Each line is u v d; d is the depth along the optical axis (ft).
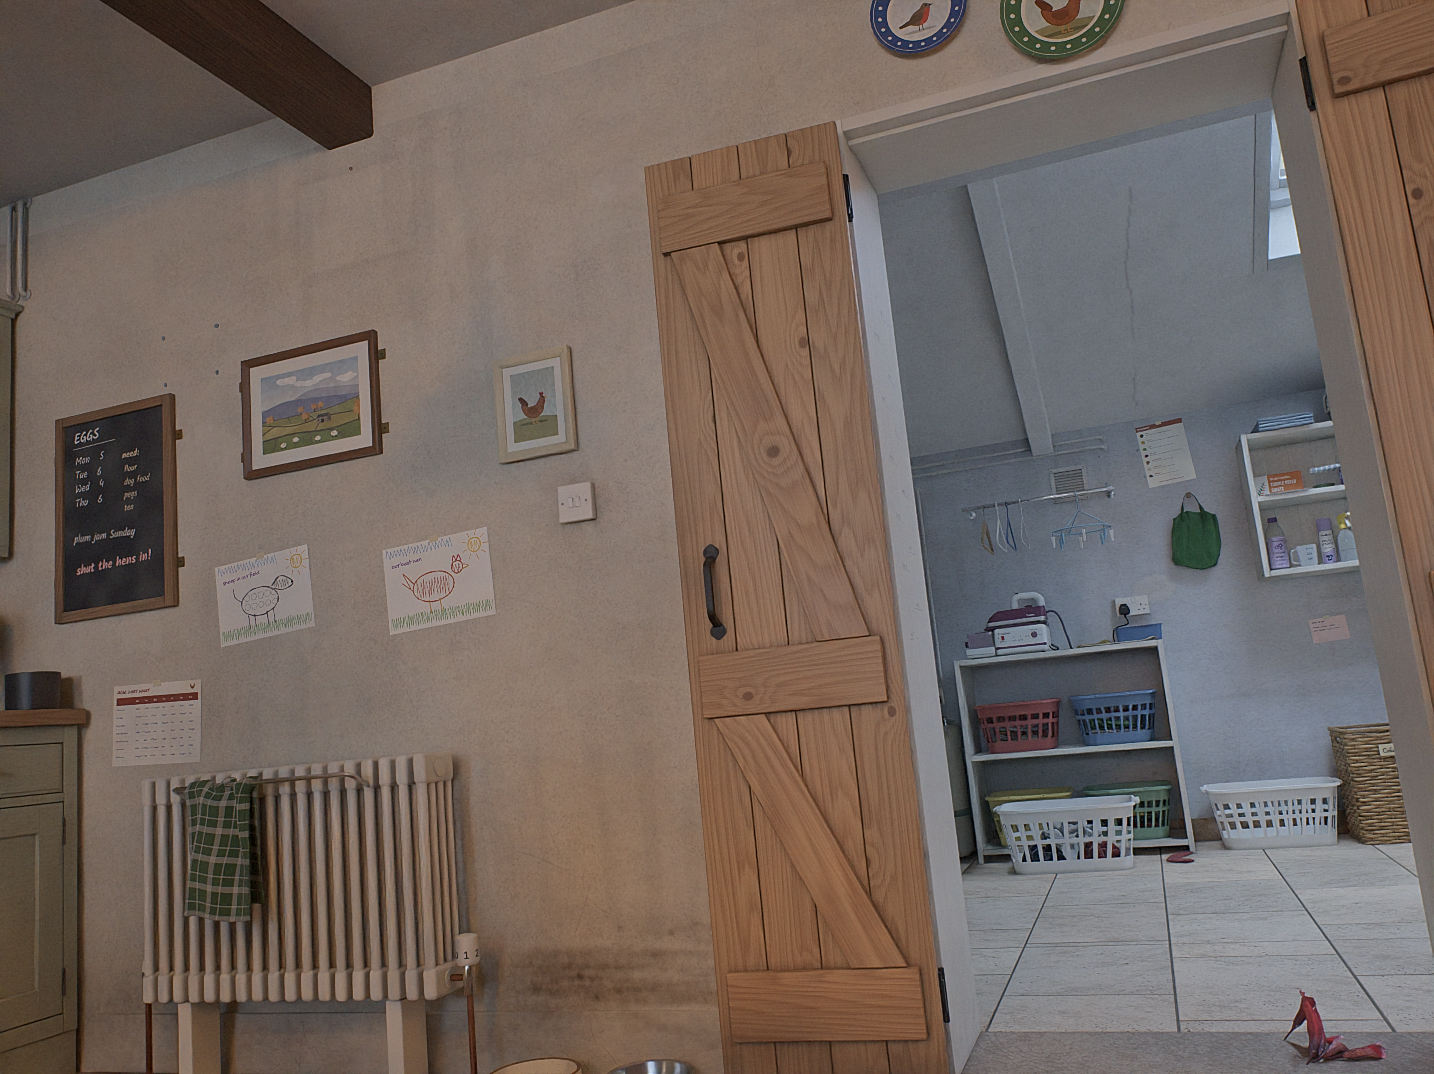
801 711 7.542
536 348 8.884
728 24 8.659
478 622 8.764
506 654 8.645
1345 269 6.950
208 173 10.328
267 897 8.615
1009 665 18.004
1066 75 7.753
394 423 9.266
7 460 10.616
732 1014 7.344
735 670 7.639
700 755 7.708
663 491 8.361
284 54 8.734
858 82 8.221
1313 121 7.118
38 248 10.975
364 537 9.233
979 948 10.978
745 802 7.574
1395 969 8.819
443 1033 8.387
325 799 8.527
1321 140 7.089
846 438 7.695
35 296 10.903
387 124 9.676
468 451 8.987
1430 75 6.705
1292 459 16.927
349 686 9.106
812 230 7.965
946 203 14.424
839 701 7.404
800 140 8.081
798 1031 7.207
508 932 8.349
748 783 7.587
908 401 17.742
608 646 8.359
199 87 9.566
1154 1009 8.360
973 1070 7.376
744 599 7.760
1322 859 14.149
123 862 9.678
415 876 8.183
